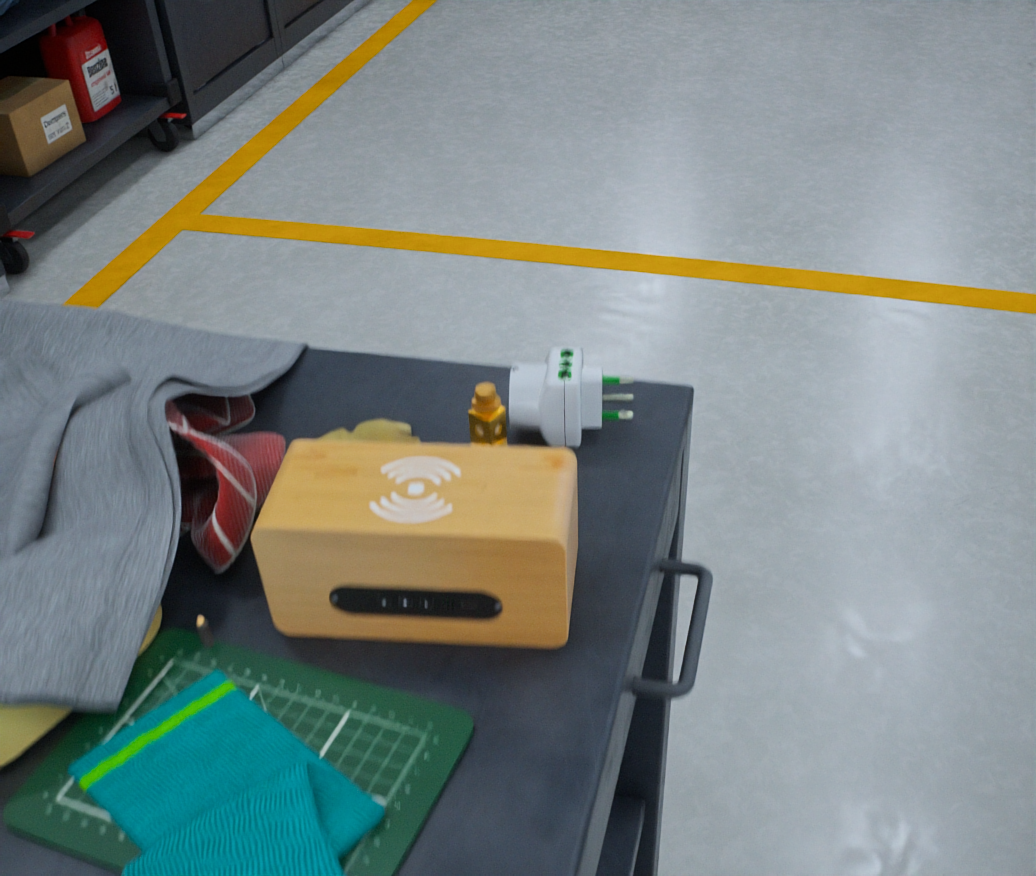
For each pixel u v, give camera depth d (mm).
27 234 2789
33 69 3389
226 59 3619
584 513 641
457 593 546
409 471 553
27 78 3011
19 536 595
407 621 560
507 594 541
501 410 652
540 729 526
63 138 3018
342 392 738
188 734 520
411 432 699
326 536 525
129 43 3260
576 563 610
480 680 549
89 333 771
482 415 648
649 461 676
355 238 2968
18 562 550
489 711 535
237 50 3674
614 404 721
